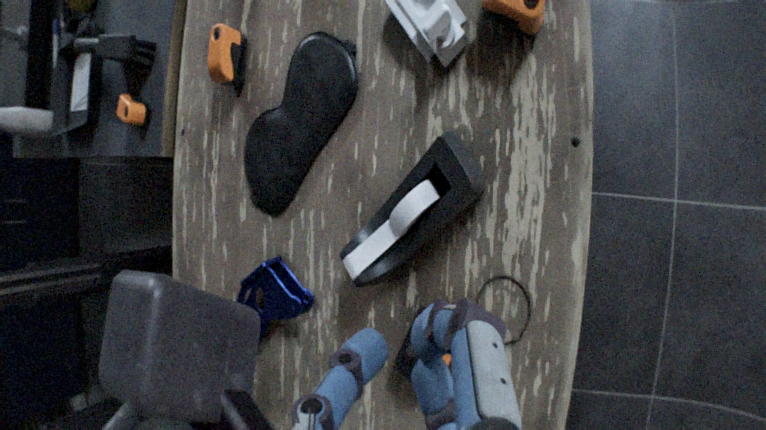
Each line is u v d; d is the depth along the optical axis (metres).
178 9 0.617
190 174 0.591
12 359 1.893
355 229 0.463
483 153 0.398
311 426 0.138
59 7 0.883
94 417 0.807
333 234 0.476
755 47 0.796
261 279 0.477
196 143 0.584
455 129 0.410
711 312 0.850
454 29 0.367
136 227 1.949
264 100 0.521
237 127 0.544
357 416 0.466
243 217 0.540
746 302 0.811
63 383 2.191
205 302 0.057
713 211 0.849
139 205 1.930
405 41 0.433
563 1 0.356
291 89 0.486
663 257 0.920
